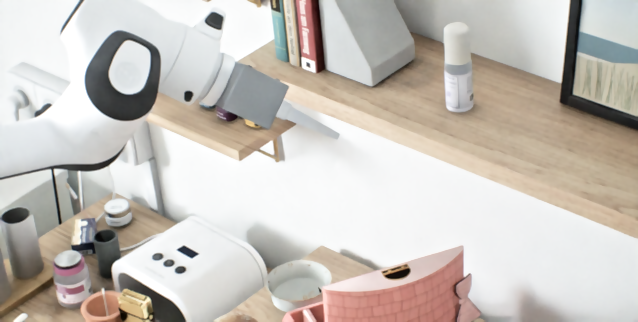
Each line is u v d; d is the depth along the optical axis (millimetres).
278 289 2472
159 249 2643
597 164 1938
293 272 2483
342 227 2573
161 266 2604
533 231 2272
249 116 1937
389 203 2463
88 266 2770
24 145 1910
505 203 2284
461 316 2146
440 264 2079
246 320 2373
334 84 2146
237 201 2741
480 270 2390
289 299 2462
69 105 1900
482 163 1972
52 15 2864
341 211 2555
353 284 2059
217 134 2484
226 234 2662
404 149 2379
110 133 1891
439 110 2070
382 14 2139
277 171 2622
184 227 2689
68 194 3066
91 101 1857
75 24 1901
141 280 2601
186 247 2641
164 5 2620
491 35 2148
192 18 2584
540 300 2330
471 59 2170
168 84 1944
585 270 2237
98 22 1902
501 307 2397
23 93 2961
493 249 2348
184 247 2642
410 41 2159
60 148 1937
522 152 1973
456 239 2395
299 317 2306
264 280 2635
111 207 2852
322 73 2173
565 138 1991
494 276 2375
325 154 2514
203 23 1983
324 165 2529
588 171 1927
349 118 2106
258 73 1934
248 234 2765
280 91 1943
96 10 1905
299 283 2484
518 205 2268
